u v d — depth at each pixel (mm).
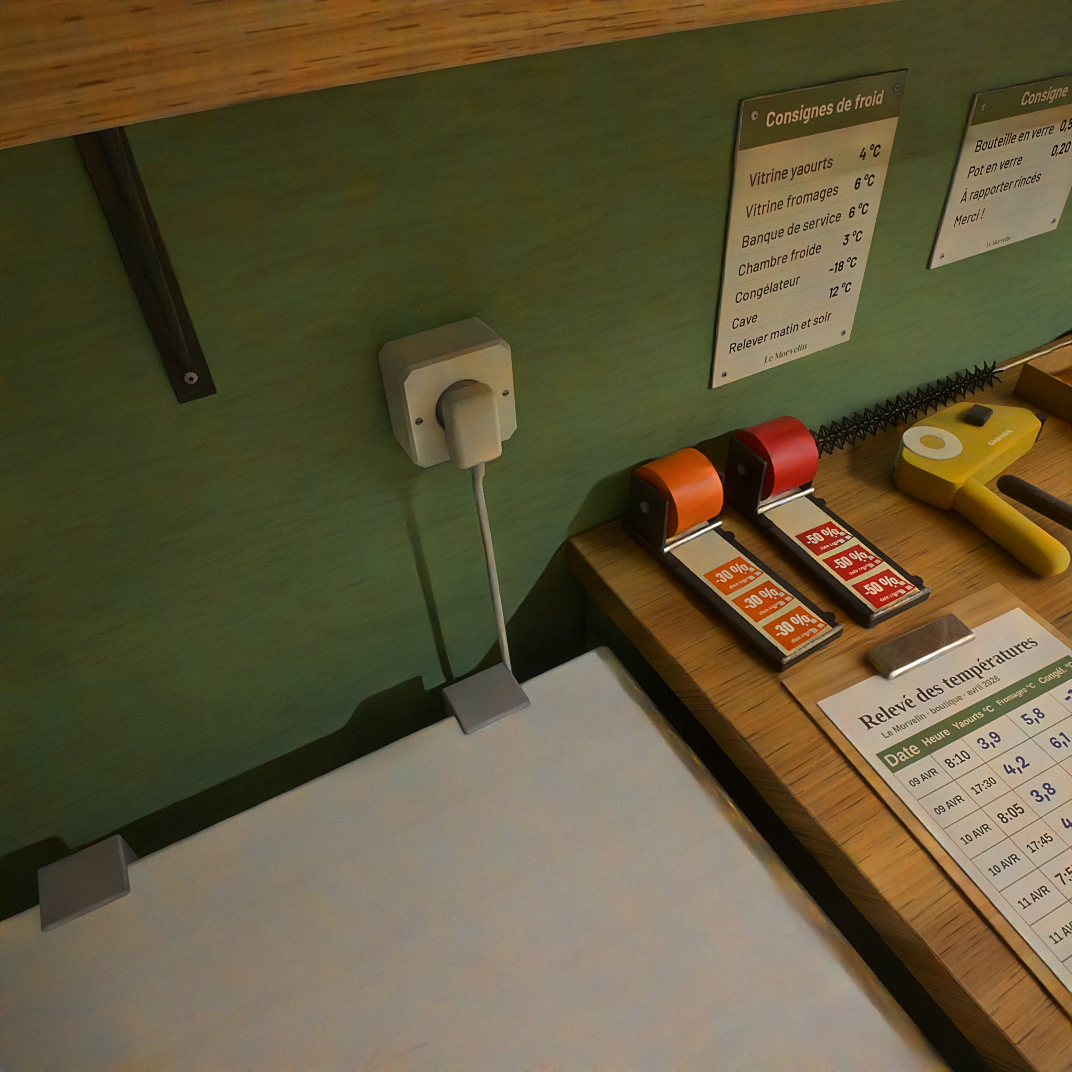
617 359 646
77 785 626
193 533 547
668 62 517
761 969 489
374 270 502
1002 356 942
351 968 501
